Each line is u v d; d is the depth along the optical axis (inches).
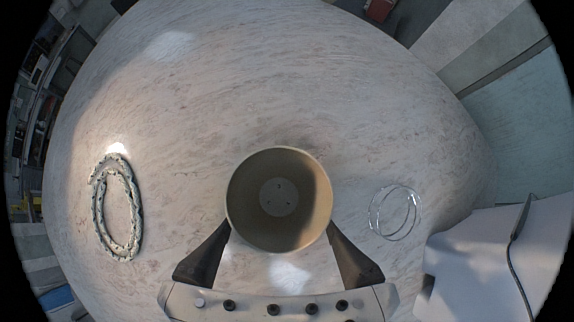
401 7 26.72
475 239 4.91
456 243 6.01
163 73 8.80
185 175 8.09
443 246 6.88
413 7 15.95
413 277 8.28
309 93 9.34
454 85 12.79
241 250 7.83
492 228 4.58
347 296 2.56
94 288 5.01
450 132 10.26
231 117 8.75
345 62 9.97
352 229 8.46
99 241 6.40
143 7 10.04
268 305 2.31
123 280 6.26
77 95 7.52
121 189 7.44
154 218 7.52
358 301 2.38
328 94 9.44
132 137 8.00
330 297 2.57
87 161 7.14
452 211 9.26
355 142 9.15
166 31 9.41
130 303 5.90
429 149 9.69
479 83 9.38
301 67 9.58
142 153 7.96
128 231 7.10
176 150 8.22
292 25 10.17
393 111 9.76
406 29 16.72
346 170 8.88
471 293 3.31
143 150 7.99
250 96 9.01
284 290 7.66
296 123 9.00
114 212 7.10
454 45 8.75
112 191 7.29
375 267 3.46
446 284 5.52
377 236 8.51
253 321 2.01
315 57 9.80
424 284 8.24
